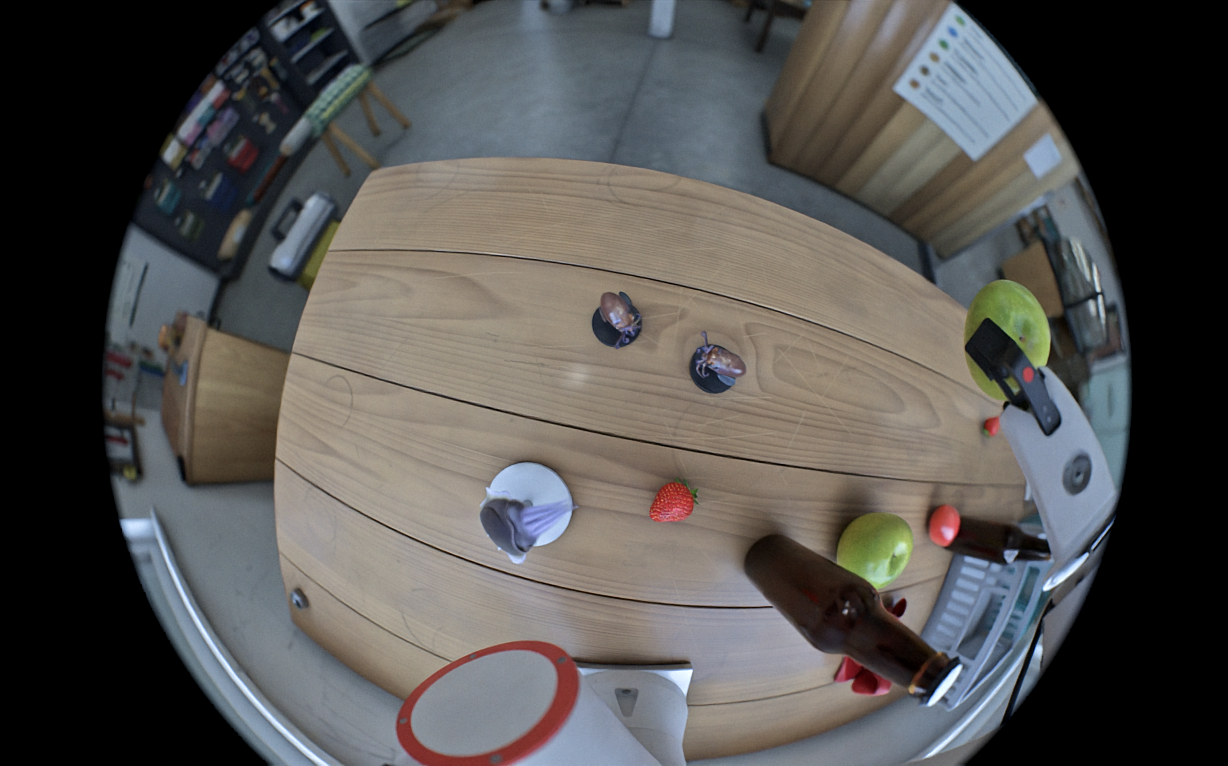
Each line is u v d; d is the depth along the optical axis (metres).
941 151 0.615
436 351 0.290
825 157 1.076
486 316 0.296
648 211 0.317
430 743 0.058
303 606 0.222
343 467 0.270
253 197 1.000
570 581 0.262
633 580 0.264
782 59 1.556
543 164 0.326
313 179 1.277
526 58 1.430
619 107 1.315
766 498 0.276
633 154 1.253
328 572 0.247
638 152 1.256
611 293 0.263
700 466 0.280
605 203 0.317
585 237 0.310
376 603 0.247
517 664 0.129
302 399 0.279
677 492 0.244
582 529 0.270
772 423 0.287
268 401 0.623
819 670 0.241
